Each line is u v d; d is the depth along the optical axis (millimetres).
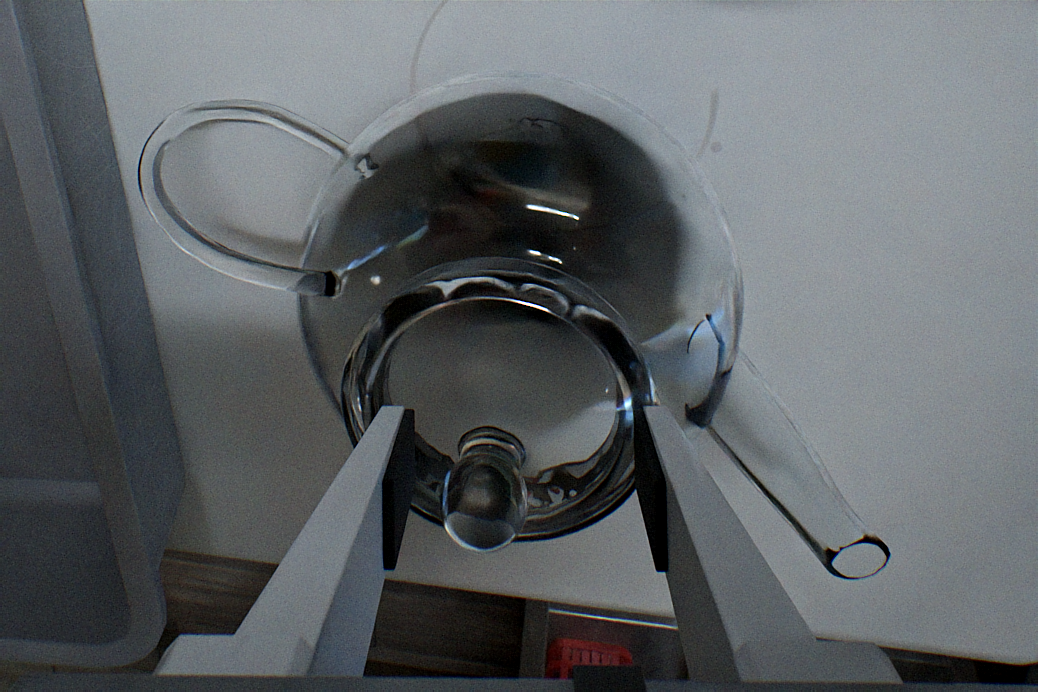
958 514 351
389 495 168
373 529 159
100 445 310
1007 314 322
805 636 115
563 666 1276
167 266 359
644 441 182
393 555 168
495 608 1589
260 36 323
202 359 371
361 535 147
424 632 1627
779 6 298
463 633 1616
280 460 383
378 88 324
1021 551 353
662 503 166
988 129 302
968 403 335
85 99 319
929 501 351
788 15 298
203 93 333
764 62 304
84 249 311
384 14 315
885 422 342
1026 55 293
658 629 1290
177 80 332
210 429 382
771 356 339
